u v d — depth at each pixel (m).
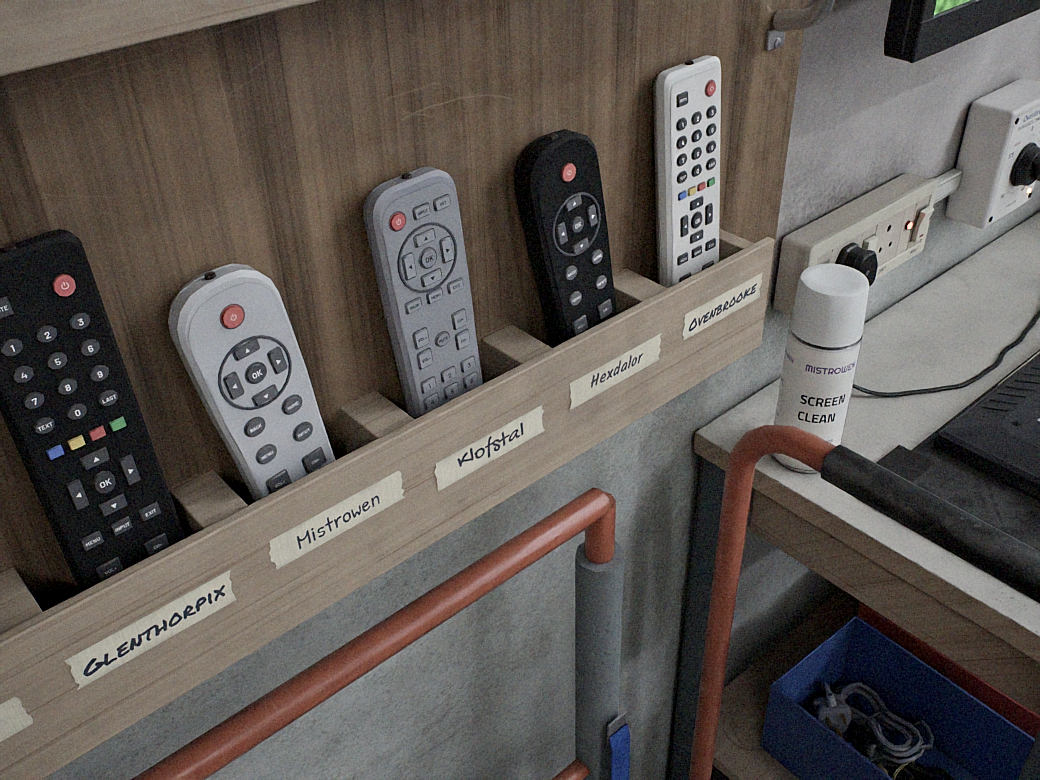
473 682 0.989
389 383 0.521
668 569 1.162
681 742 1.353
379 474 0.475
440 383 0.506
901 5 0.660
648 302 0.563
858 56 0.965
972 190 1.191
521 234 0.539
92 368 0.385
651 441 1.016
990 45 1.134
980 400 1.049
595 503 0.813
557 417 0.549
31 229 0.368
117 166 0.379
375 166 0.457
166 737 0.742
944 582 0.883
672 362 0.601
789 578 1.421
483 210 0.513
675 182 0.573
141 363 0.421
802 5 0.616
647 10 0.529
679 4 0.544
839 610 1.507
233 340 0.418
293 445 0.456
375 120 0.446
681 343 0.599
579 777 1.001
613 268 0.604
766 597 1.394
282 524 0.447
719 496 1.085
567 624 1.062
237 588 0.446
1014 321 1.212
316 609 0.486
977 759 1.261
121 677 0.423
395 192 0.448
